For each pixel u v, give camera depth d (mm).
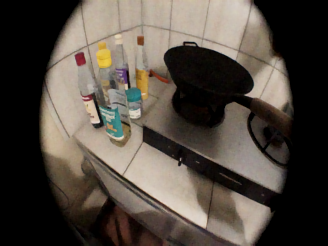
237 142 378
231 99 305
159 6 600
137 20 633
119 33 544
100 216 793
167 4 579
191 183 386
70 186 501
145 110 585
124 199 625
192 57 512
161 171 403
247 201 357
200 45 617
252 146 372
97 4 388
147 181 378
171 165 420
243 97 250
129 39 623
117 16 499
